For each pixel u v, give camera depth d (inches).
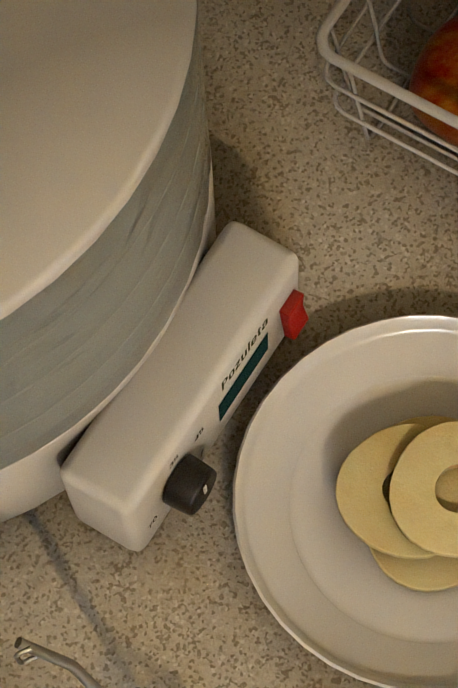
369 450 30.76
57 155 23.98
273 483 31.22
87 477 28.64
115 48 24.52
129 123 24.22
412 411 31.78
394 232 33.13
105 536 31.29
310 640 29.99
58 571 31.09
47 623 30.79
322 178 33.53
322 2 34.81
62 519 31.40
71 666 27.28
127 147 24.12
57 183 23.88
